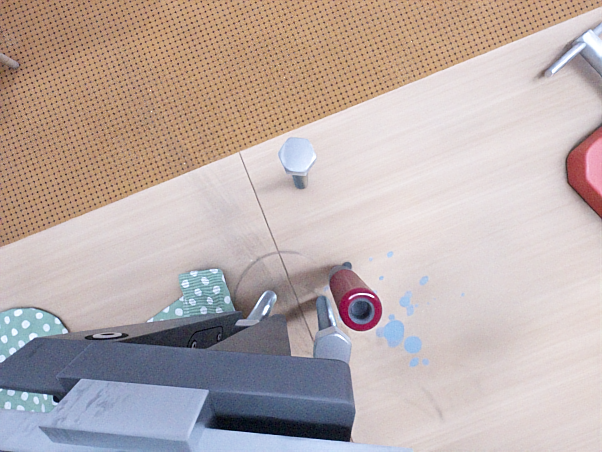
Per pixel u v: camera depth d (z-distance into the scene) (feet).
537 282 0.597
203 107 3.609
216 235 0.616
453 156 0.607
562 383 0.591
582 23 0.606
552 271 0.597
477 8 3.548
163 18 3.647
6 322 0.610
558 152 0.602
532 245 0.599
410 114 0.611
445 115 0.609
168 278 0.617
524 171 0.603
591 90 0.603
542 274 0.597
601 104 0.601
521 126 0.605
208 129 3.601
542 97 0.605
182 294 0.615
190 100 3.615
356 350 0.603
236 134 3.591
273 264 0.612
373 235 0.608
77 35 3.670
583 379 0.590
